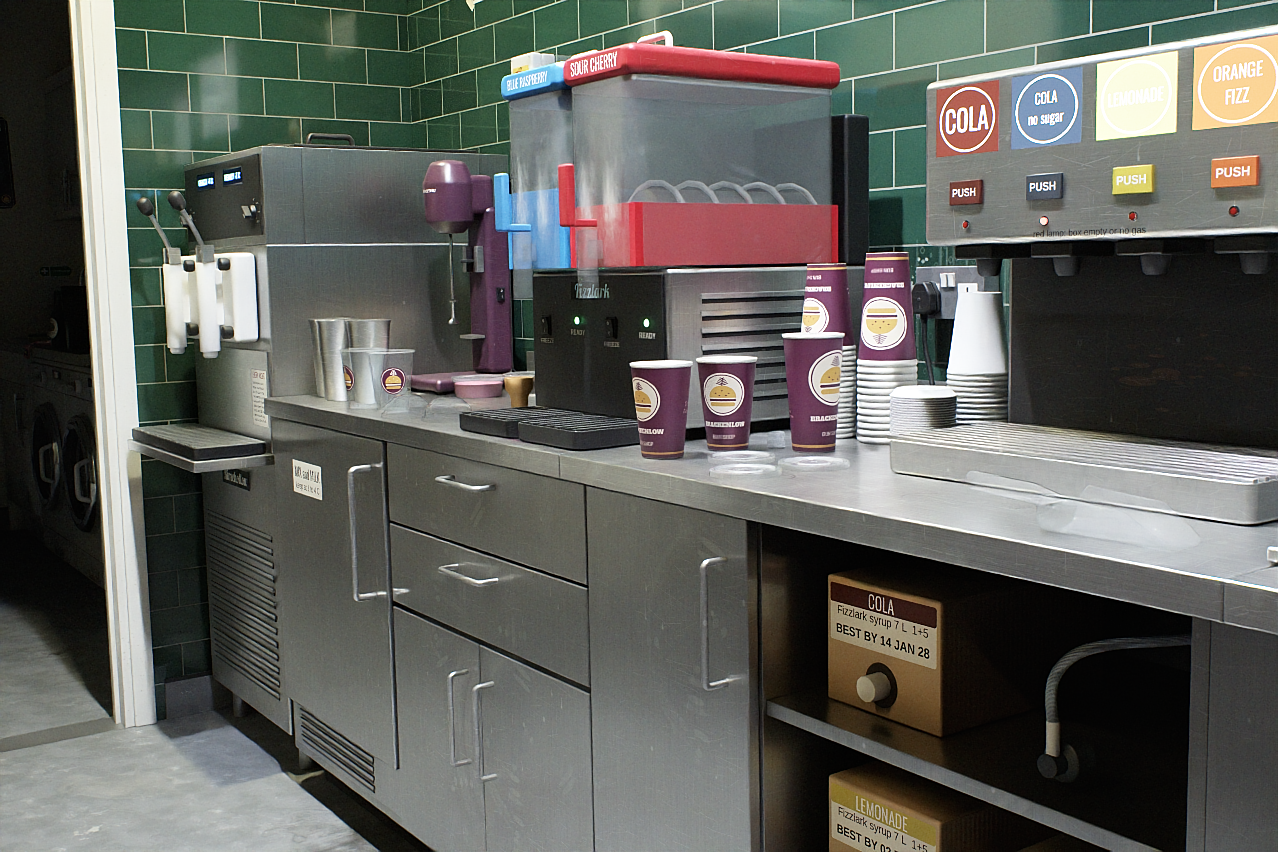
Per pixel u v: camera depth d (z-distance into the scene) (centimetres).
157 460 352.8
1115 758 147.3
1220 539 128.5
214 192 327.6
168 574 356.7
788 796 173.3
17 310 634.8
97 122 337.1
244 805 299.8
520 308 343.5
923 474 169.1
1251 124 137.5
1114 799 136.1
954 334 198.5
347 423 263.1
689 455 194.0
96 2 334.2
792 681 172.1
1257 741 114.8
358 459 262.6
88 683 393.2
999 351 195.4
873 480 168.0
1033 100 159.2
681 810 182.5
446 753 241.6
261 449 307.4
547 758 211.6
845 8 240.6
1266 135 136.3
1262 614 109.8
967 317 196.1
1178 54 143.6
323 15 369.0
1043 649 163.9
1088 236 154.8
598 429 203.4
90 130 336.8
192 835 284.1
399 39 382.3
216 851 276.0
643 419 190.4
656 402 188.8
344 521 270.9
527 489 210.1
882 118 235.3
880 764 174.1
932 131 172.5
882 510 147.3
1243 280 155.1
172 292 330.5
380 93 380.3
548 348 235.2
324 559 281.4
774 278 217.8
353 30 374.3
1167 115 145.1
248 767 323.0
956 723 155.8
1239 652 115.5
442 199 300.8
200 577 361.7
